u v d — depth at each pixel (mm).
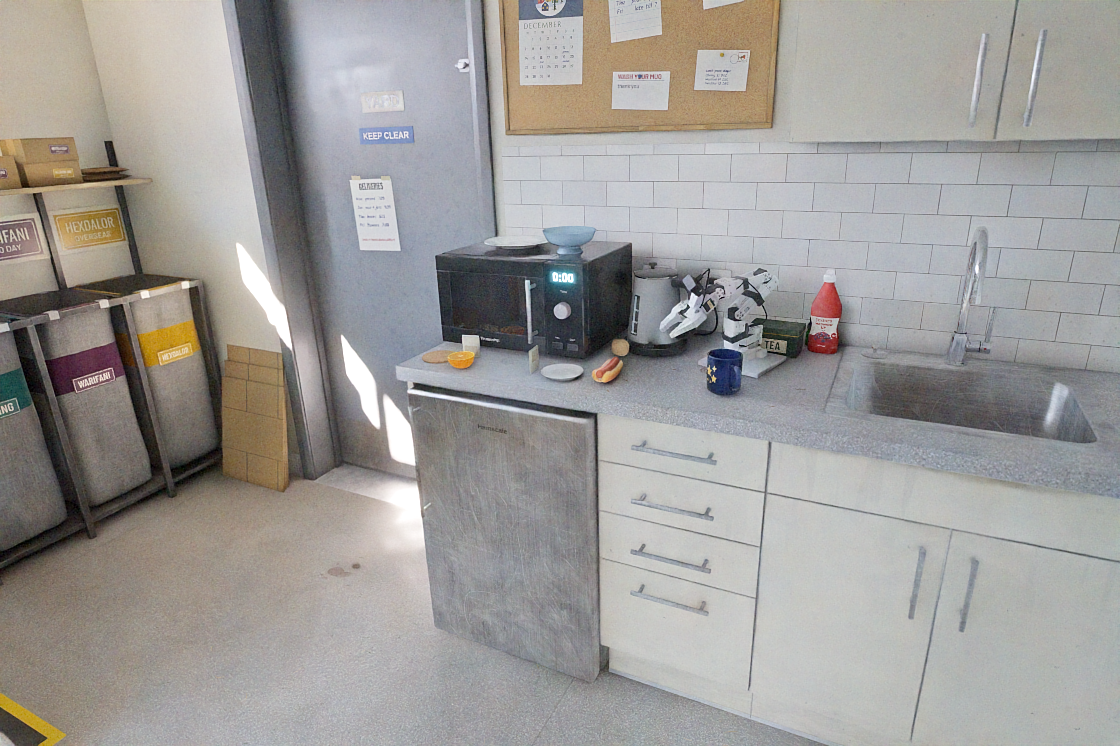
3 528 2453
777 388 1599
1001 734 1439
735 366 1521
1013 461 1227
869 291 1817
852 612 1506
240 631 2182
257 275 2881
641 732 1774
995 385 1646
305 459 3099
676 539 1654
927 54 1347
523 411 1692
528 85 2056
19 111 2692
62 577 2478
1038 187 1580
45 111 2774
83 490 2719
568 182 2106
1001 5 1271
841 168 1754
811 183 1797
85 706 1904
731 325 1711
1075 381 1577
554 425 1661
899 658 1489
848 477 1414
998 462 1238
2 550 2481
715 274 1981
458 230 2542
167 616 2260
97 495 2748
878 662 1515
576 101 2005
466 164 2438
